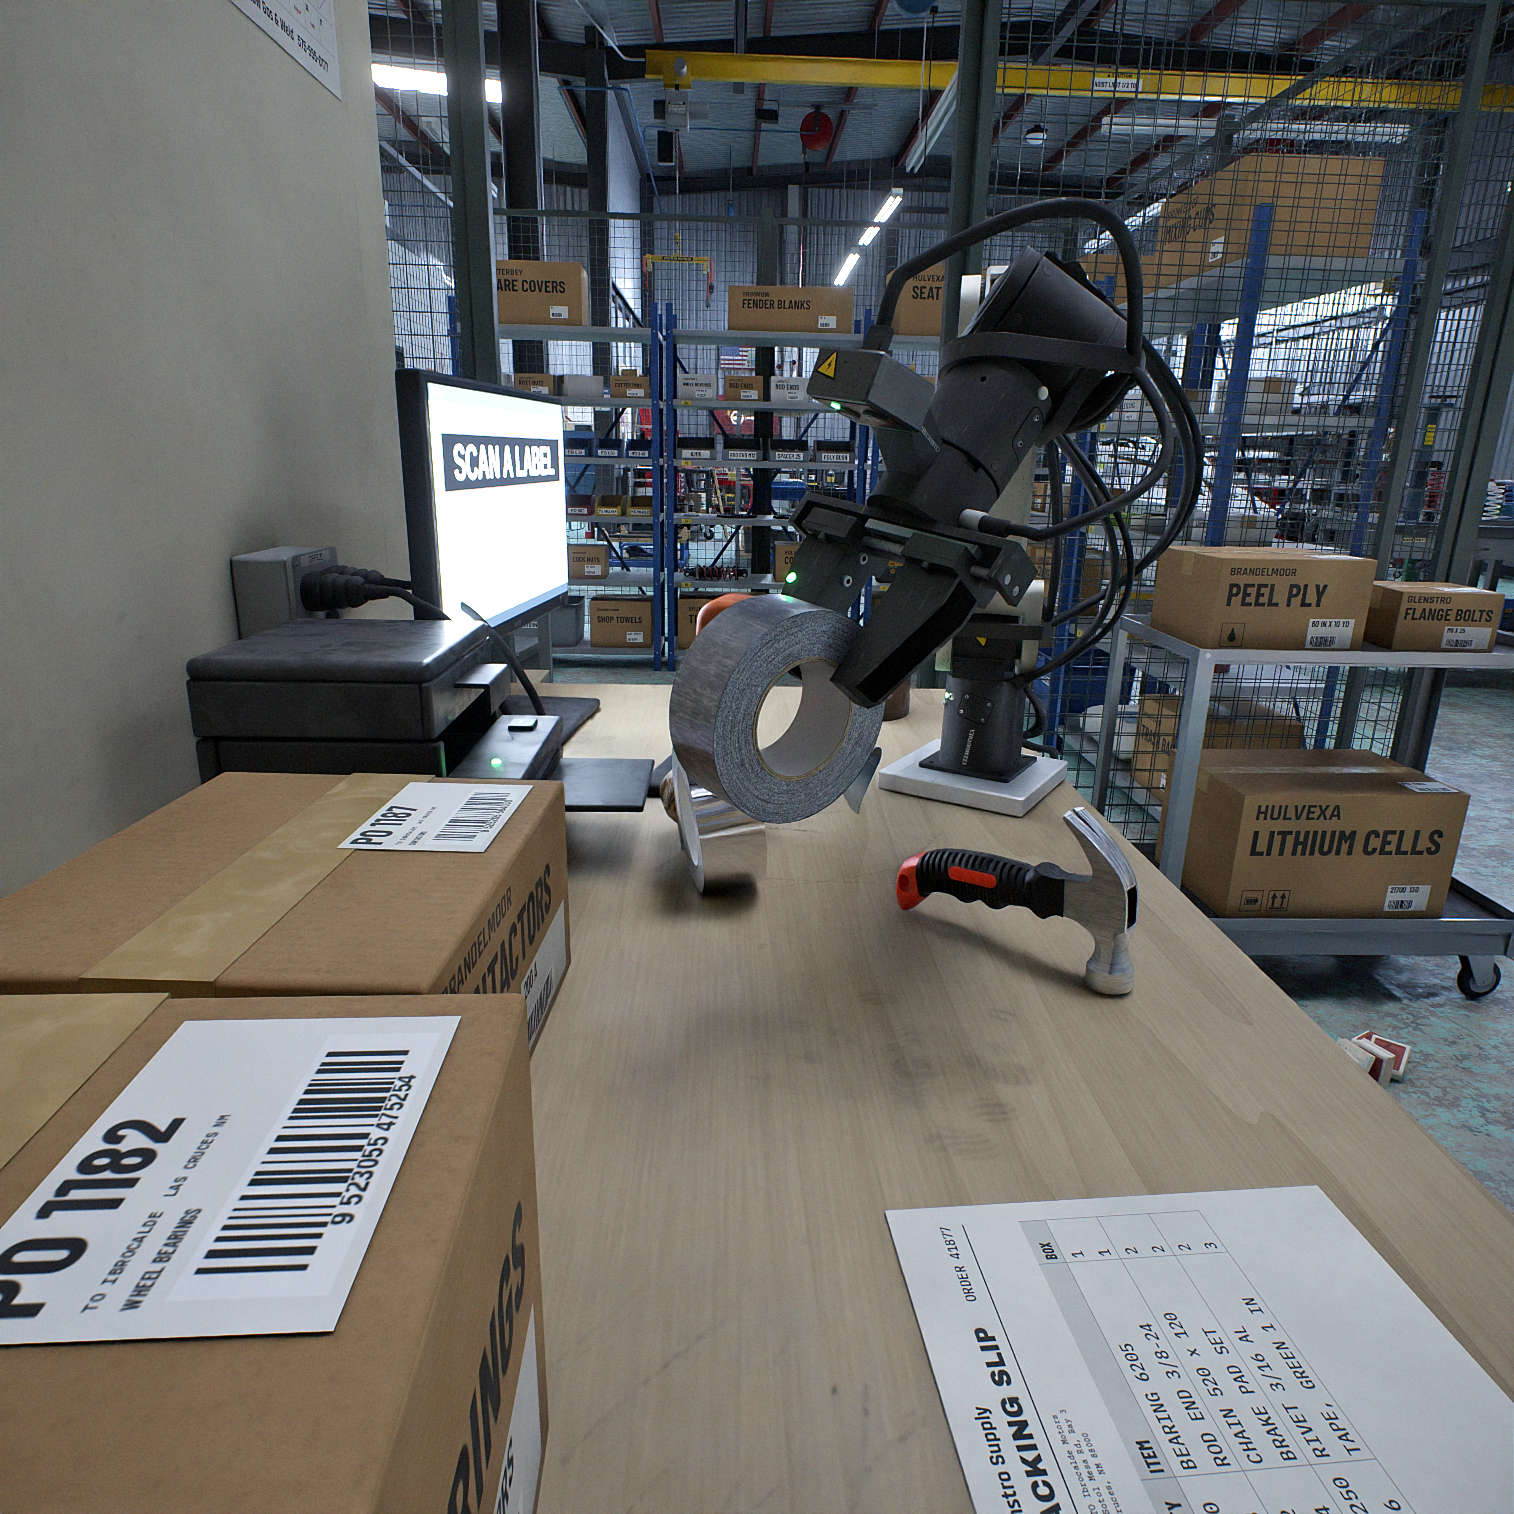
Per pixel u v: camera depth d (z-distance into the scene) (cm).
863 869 77.7
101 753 67.9
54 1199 19.9
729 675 46.1
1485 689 570.3
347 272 110.7
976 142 224.0
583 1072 51.6
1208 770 235.4
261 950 38.3
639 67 1211.4
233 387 85.5
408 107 1590.8
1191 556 220.0
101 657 67.8
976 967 63.1
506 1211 25.0
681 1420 33.2
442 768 69.6
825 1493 31.0
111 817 69.1
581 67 1209.1
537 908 52.8
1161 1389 34.5
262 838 49.1
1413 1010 230.8
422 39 1194.8
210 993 36.1
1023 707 98.2
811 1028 56.0
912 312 518.9
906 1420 33.4
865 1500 30.8
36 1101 22.9
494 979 44.9
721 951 64.4
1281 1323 37.2
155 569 74.1
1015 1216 42.2
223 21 83.1
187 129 77.8
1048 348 50.2
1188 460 72.3
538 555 117.4
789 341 531.2
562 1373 34.8
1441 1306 38.4
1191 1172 45.4
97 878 44.2
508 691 79.6
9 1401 15.8
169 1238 19.0
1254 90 973.2
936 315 520.6
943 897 73.1
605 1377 34.7
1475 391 247.2
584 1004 57.9
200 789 55.7
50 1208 19.7
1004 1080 51.7
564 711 117.4
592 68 1197.2
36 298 61.1
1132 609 368.8
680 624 563.8
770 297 516.8
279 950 38.3
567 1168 44.7
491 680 74.5
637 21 1186.3
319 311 103.2
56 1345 16.8
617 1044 54.1
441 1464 18.5
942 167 1817.9
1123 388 51.8
